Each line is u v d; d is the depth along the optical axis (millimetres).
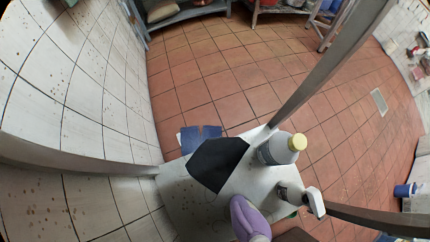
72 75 200
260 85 874
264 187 490
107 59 394
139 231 273
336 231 572
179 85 869
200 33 1042
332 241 549
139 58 805
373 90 931
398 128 806
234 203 313
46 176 86
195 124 788
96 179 222
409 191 401
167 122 790
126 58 587
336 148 750
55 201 86
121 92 481
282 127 790
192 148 736
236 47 983
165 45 1001
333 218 606
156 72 907
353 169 702
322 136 775
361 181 670
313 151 746
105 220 186
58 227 64
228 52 963
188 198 474
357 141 764
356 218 188
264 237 202
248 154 529
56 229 58
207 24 1090
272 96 851
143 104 701
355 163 714
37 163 60
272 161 390
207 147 534
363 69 1017
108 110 363
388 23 923
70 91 193
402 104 925
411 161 672
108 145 317
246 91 858
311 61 971
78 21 187
